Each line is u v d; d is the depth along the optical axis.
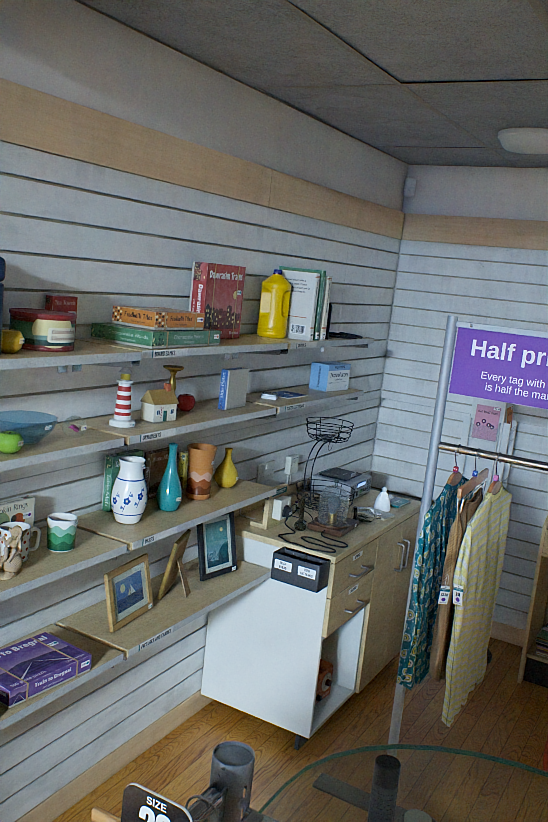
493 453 2.346
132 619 2.658
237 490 3.098
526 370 2.283
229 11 2.196
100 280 2.506
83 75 2.325
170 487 2.726
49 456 2.100
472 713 3.755
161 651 3.196
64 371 2.434
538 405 2.276
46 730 2.662
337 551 3.186
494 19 2.049
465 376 2.370
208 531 3.083
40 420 2.386
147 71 2.557
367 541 3.401
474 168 4.413
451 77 2.651
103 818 1.083
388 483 4.823
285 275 3.315
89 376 2.538
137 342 2.404
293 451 3.908
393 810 0.709
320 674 3.471
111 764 3.013
